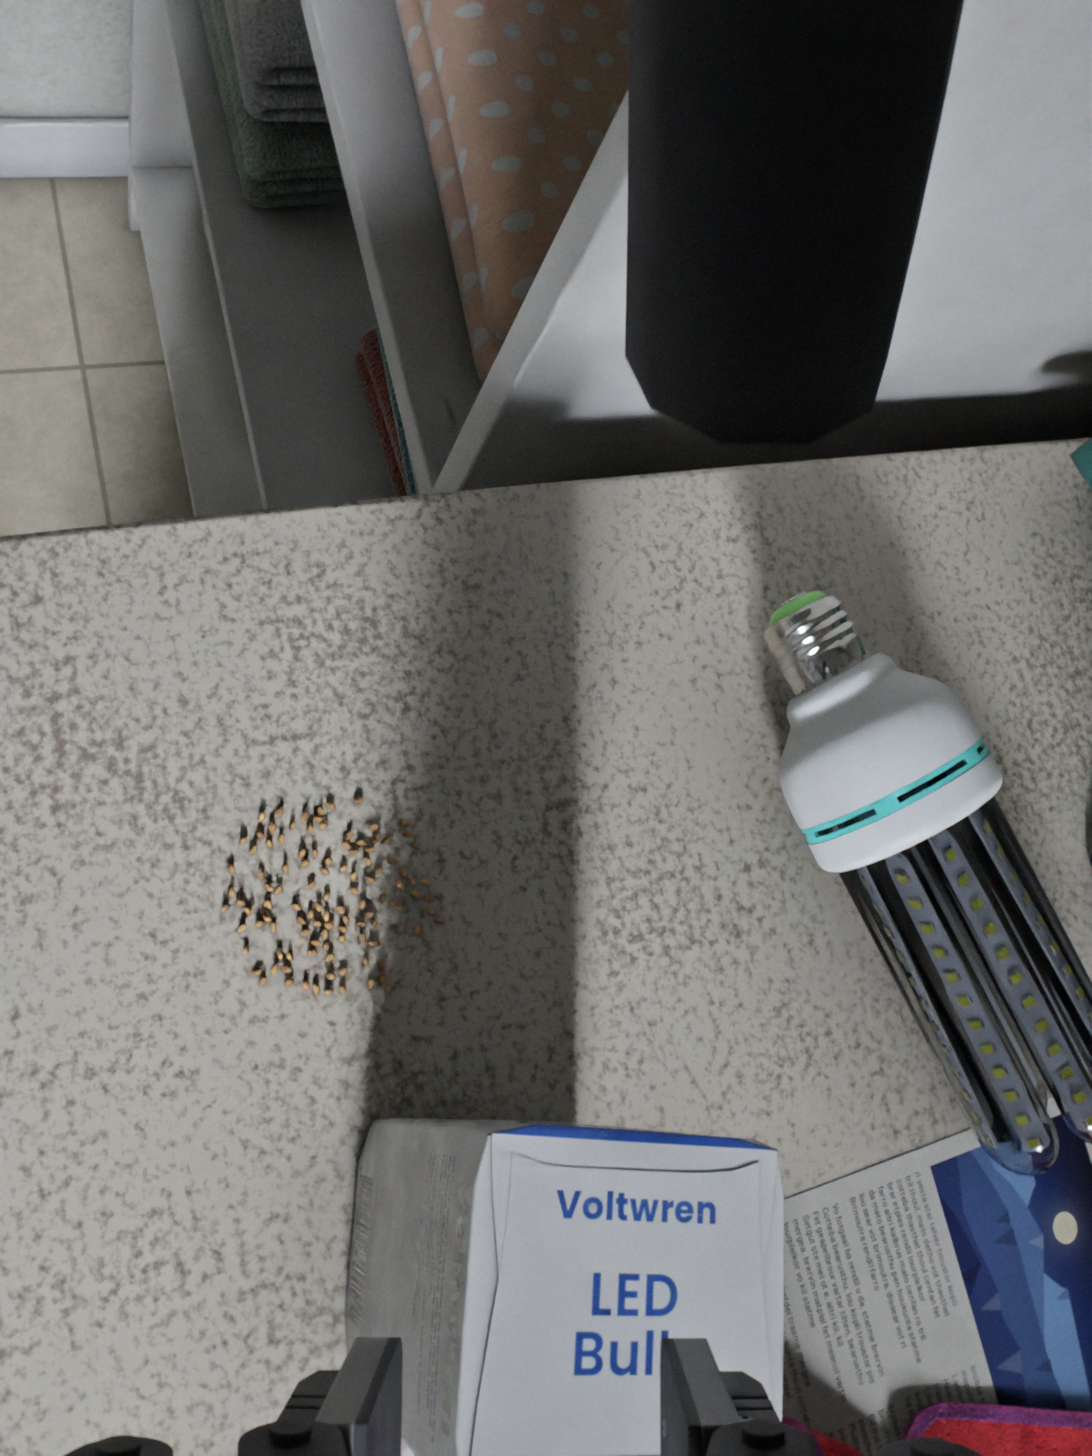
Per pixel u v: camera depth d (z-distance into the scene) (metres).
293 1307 0.291
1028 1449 0.340
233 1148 0.297
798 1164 0.345
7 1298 0.272
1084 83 0.300
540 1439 0.191
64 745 0.311
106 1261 0.281
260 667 0.334
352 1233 0.299
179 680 0.326
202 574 0.336
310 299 0.879
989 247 0.370
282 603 0.342
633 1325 0.201
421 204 0.520
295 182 0.874
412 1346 0.221
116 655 0.322
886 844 0.329
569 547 0.378
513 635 0.363
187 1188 0.291
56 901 0.300
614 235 0.315
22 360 1.272
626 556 0.384
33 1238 0.277
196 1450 0.275
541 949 0.338
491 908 0.337
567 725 0.360
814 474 0.419
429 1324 0.212
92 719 0.315
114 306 1.324
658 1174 0.210
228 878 0.315
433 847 0.336
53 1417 0.268
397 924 0.327
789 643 0.350
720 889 0.362
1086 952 0.400
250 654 0.334
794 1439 0.135
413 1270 0.228
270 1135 0.301
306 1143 0.303
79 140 1.300
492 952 0.333
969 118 0.304
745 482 0.408
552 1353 0.196
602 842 0.353
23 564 0.321
